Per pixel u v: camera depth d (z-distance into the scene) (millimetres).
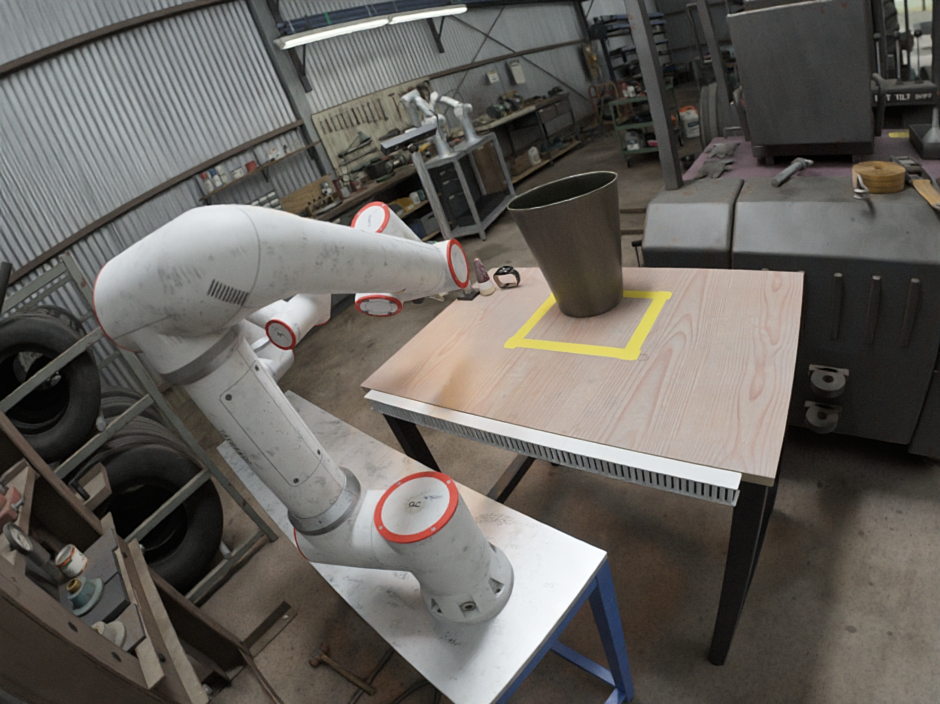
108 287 383
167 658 794
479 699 506
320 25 4063
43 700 478
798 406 1194
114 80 3125
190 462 1833
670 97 10019
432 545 529
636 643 1176
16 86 2529
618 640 785
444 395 1028
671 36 12097
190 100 3687
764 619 1059
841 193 959
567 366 956
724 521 1392
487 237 4804
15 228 2765
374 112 5087
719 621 870
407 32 5386
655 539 1455
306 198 4665
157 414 2600
